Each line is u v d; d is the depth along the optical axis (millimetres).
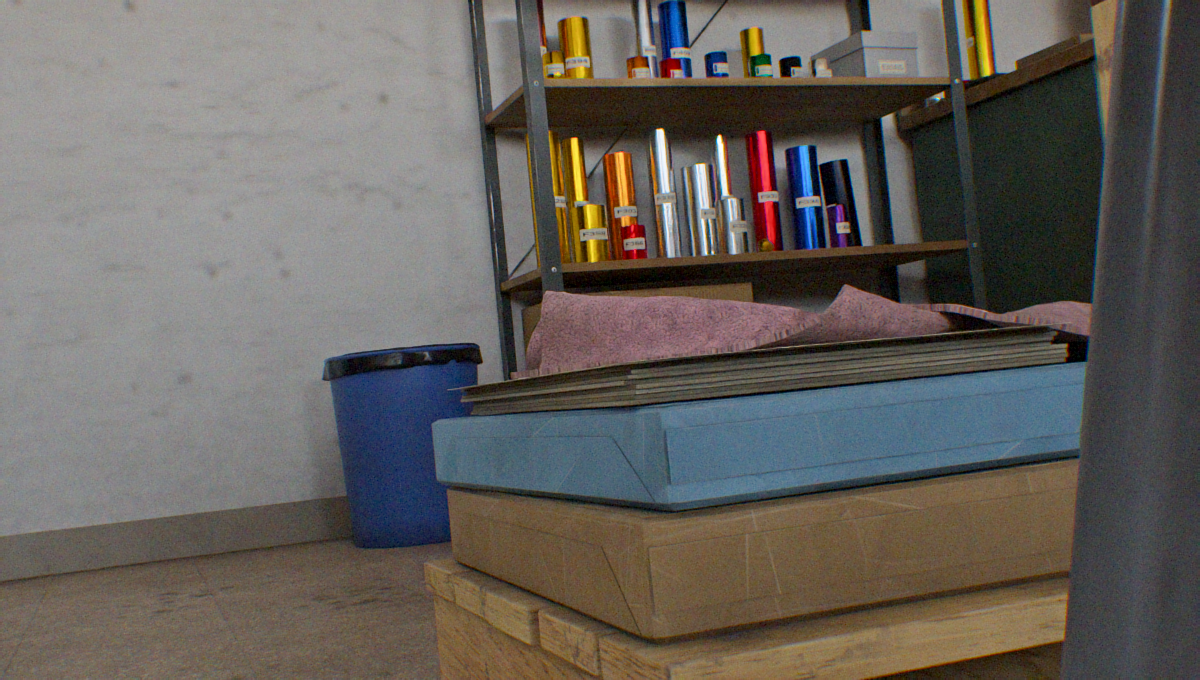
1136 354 199
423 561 2057
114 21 2512
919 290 3115
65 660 1444
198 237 2539
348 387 2323
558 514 686
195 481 2507
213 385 2531
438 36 2738
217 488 2521
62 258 2450
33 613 1877
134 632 1602
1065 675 213
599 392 652
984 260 2868
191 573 2205
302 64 2633
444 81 2736
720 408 585
